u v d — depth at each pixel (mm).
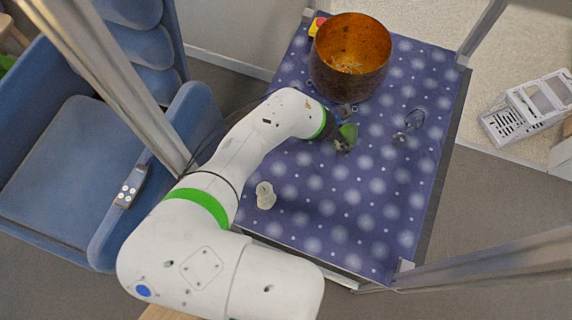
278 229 1033
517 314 1616
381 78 1055
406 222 1038
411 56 1257
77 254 1297
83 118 1463
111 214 1163
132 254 478
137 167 1176
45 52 1407
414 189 1075
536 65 2119
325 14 1330
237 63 2038
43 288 1670
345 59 1237
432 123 1158
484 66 2118
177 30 1238
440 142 1132
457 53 1234
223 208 595
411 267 957
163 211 532
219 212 581
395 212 1049
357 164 1106
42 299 1652
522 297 1642
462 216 1784
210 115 1394
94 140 1420
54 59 1424
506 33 2208
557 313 1616
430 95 1197
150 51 1211
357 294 1652
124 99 447
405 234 1025
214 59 2088
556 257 370
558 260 365
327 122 899
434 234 1752
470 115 1997
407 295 1649
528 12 2269
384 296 1648
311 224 1038
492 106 1833
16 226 1339
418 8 2287
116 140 1422
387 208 1054
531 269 415
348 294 1652
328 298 1646
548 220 1774
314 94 1201
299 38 1289
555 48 2164
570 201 1809
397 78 1223
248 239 520
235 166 710
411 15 2266
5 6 2316
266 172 1098
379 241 1018
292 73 1233
